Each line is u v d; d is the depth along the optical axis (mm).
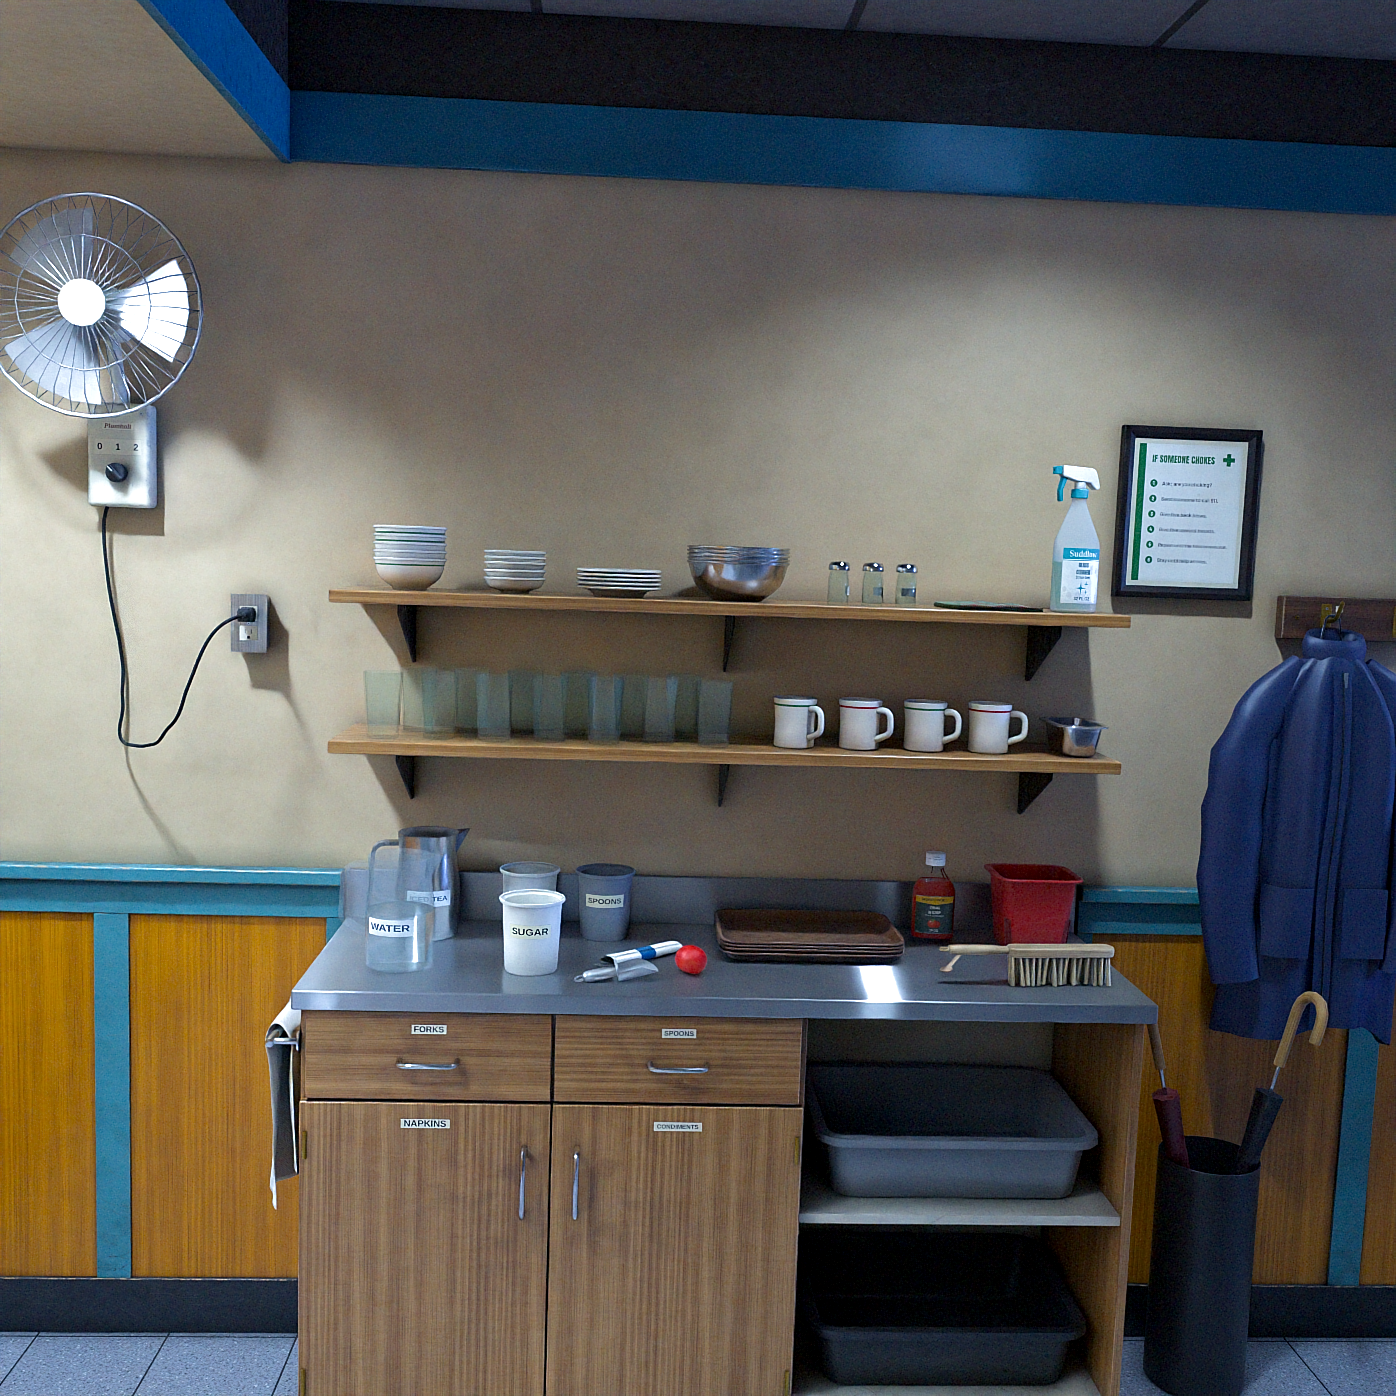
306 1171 2546
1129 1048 2646
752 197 2892
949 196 2912
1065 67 2884
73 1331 3048
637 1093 2563
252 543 2913
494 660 2964
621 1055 2554
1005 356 2953
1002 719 2822
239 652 2934
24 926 2960
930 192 2902
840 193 2900
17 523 2884
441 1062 2538
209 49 2274
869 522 2974
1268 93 2910
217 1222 3048
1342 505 3023
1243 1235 2908
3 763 2933
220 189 2836
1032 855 3068
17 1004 2976
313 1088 2531
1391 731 2938
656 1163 2579
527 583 2755
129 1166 3017
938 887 2948
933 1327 2717
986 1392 2739
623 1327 2608
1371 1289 3195
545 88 2835
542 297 2891
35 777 2939
